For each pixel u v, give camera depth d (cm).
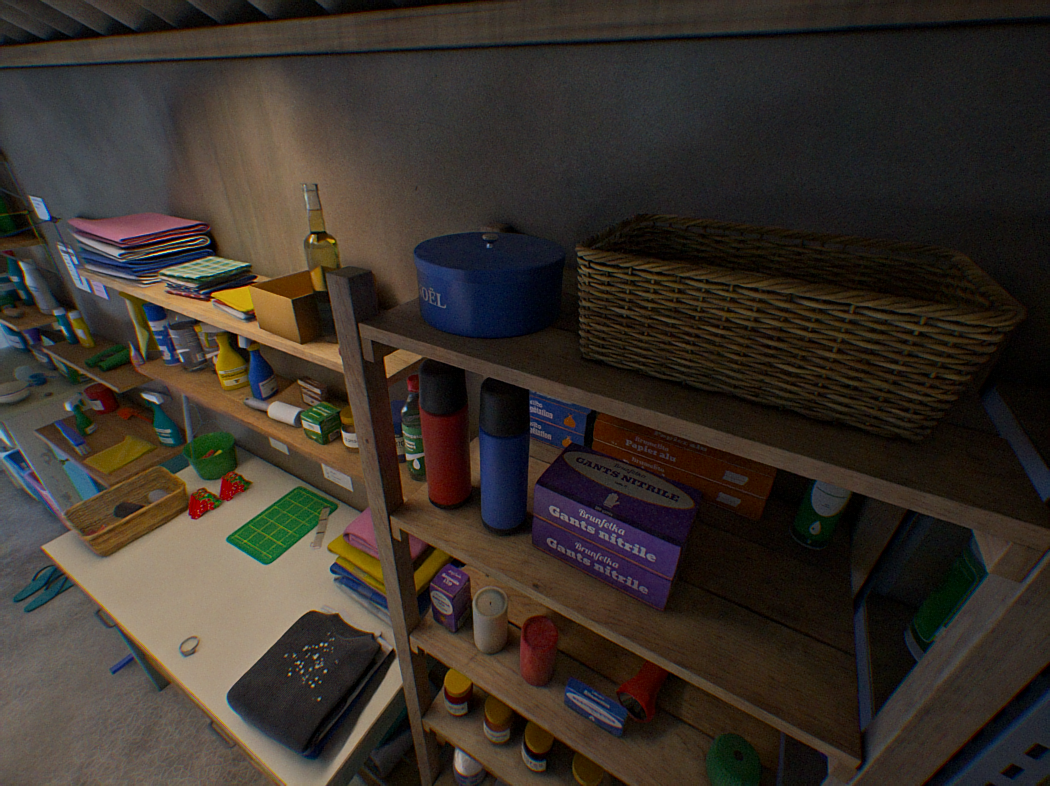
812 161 62.0
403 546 85.2
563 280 78.6
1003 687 38.5
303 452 123.5
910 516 72.2
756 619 63.5
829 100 58.6
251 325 105.6
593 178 77.3
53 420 230.6
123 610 132.8
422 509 79.5
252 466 187.3
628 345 48.7
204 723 185.0
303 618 124.5
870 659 72.4
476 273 53.1
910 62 53.7
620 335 48.5
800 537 74.8
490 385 64.4
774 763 77.6
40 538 261.2
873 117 57.3
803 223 65.4
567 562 70.2
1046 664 36.1
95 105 143.2
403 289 110.2
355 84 92.8
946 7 49.3
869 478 37.0
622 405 45.8
